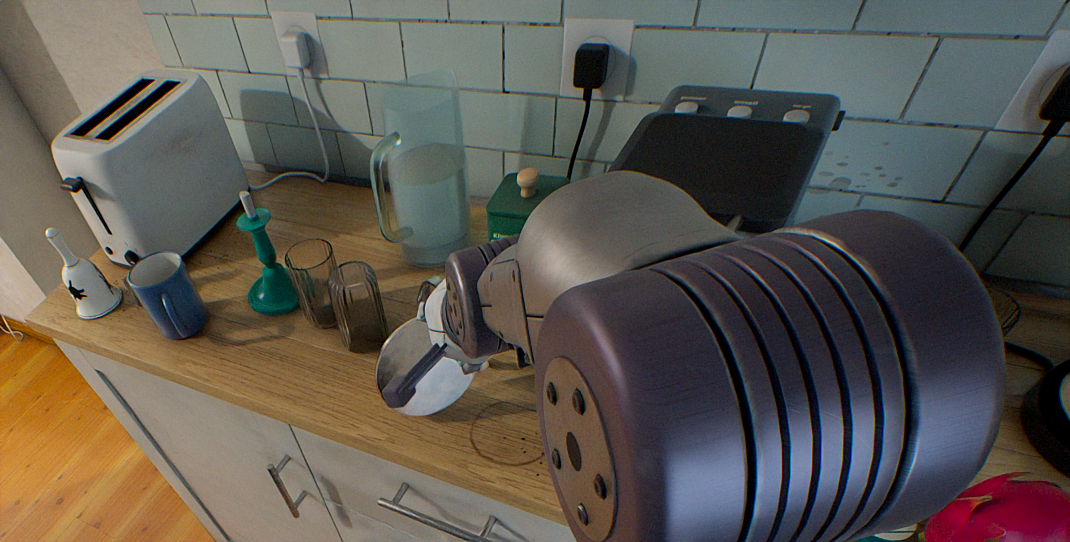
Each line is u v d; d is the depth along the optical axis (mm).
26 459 2147
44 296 1567
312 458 901
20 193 1425
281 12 879
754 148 475
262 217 821
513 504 686
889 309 130
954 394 129
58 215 1516
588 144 807
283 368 839
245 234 1027
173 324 884
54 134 1392
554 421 186
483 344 358
